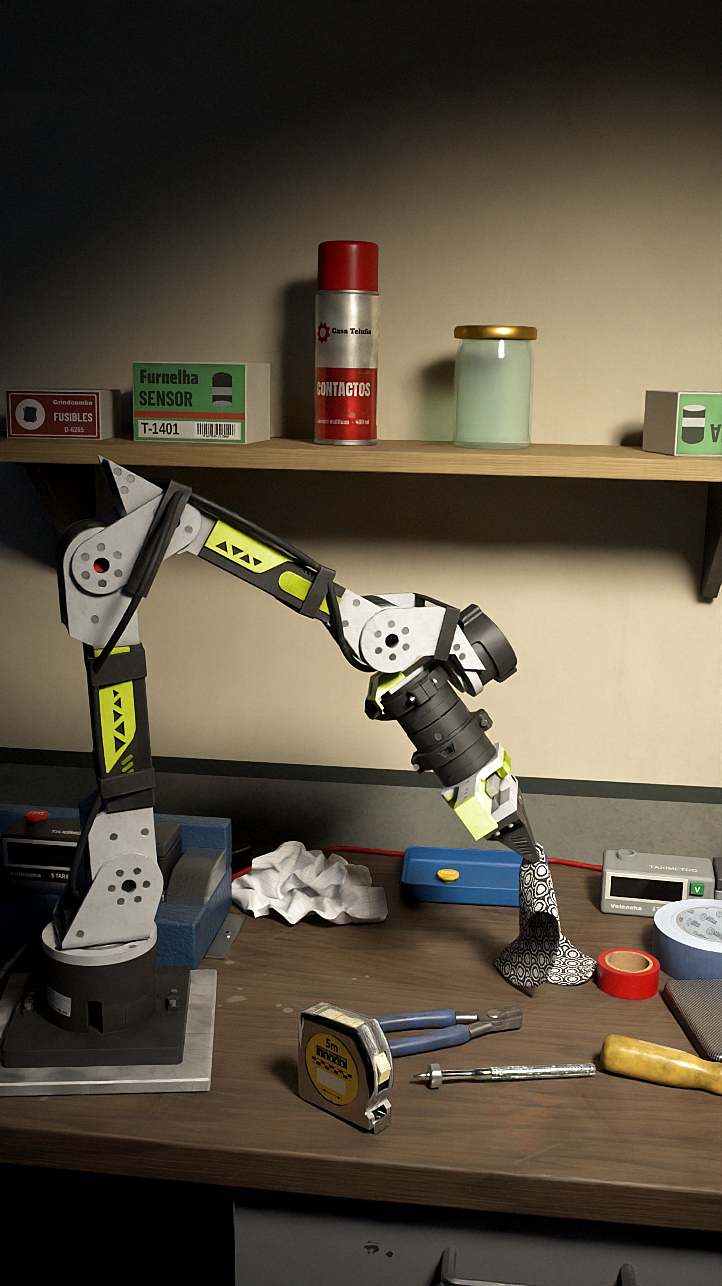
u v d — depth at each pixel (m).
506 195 1.336
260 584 1.007
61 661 1.505
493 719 1.453
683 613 1.401
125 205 1.388
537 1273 0.931
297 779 1.497
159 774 1.518
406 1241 0.939
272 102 1.346
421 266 1.362
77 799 1.538
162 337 1.412
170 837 1.249
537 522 1.401
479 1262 0.935
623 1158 0.917
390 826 1.494
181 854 1.292
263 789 1.505
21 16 1.361
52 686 1.513
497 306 1.360
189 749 1.507
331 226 1.365
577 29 1.294
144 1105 0.973
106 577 0.965
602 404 1.367
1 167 1.396
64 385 1.437
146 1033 1.026
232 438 1.275
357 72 1.330
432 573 1.428
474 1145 0.930
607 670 1.425
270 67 1.340
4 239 1.412
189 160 1.370
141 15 1.345
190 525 0.978
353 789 1.491
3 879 1.249
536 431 1.381
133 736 0.997
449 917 1.319
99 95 1.367
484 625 1.096
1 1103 0.971
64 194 1.394
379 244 1.362
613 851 1.371
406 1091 0.999
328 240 1.368
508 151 1.327
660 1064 1.007
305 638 1.461
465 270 1.357
